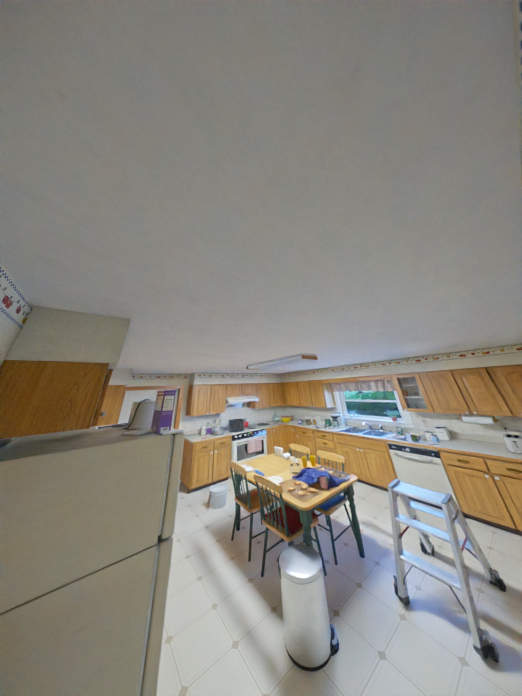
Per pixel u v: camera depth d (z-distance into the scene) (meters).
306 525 1.569
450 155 0.354
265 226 0.491
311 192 0.410
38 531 0.646
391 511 1.691
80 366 0.857
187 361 2.573
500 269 0.734
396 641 1.193
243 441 3.694
